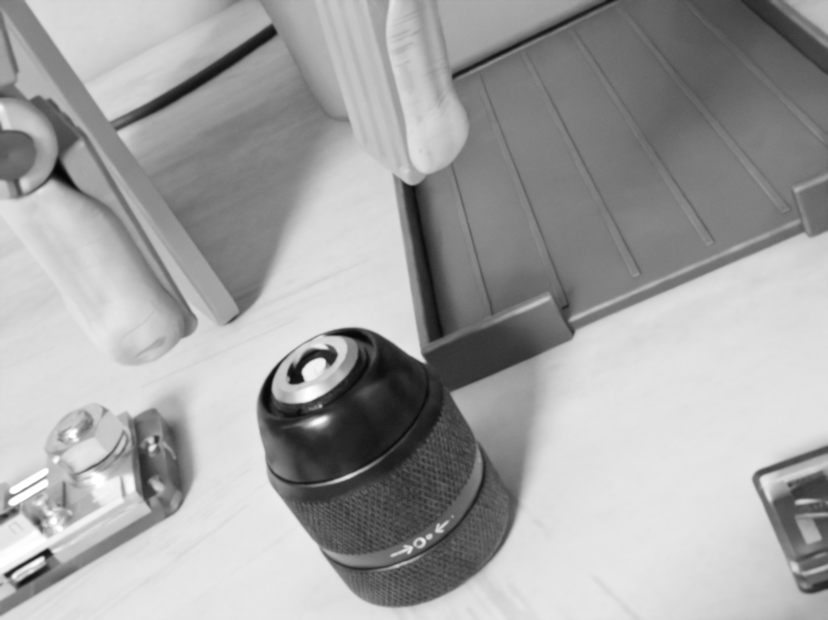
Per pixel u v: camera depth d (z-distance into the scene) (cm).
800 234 24.3
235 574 23.9
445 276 28.9
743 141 27.5
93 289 13.8
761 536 18.5
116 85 61.5
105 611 24.9
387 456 18.8
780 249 24.2
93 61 65.5
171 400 31.1
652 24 35.3
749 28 32.1
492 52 38.8
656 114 30.6
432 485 19.3
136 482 26.8
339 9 14.6
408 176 16.1
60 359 36.5
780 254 24.1
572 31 37.6
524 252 28.1
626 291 24.8
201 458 28.0
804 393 20.6
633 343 23.9
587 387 23.5
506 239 28.9
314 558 23.1
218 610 23.2
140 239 13.8
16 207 12.6
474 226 30.2
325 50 38.1
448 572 20.1
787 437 19.9
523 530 21.1
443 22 37.9
